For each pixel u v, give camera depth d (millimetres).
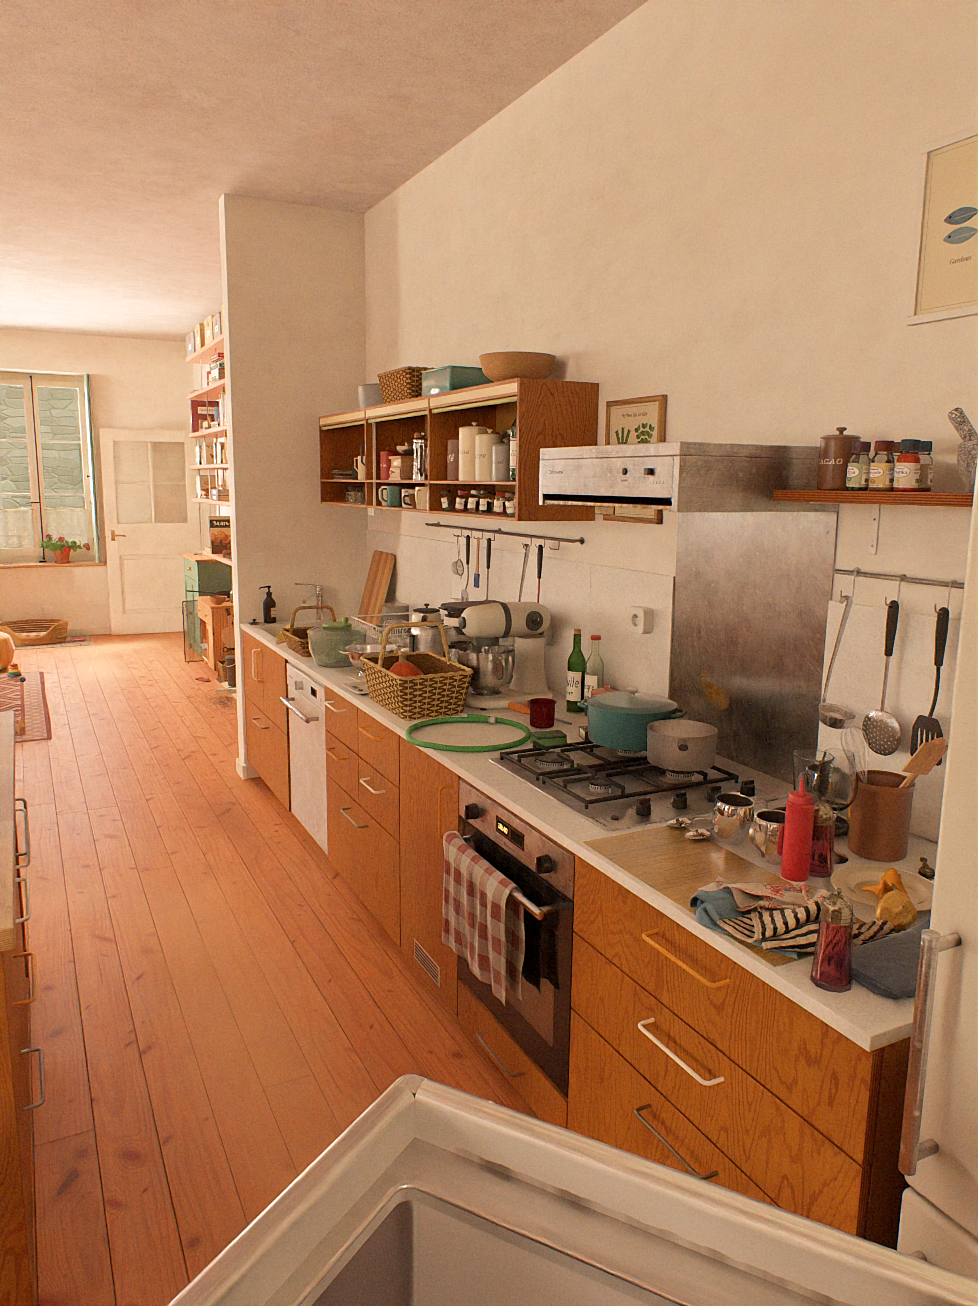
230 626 7631
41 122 3696
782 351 2333
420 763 2794
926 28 1917
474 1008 2558
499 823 2337
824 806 1824
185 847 4151
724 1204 874
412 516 4597
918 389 1992
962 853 1183
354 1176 937
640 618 2864
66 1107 2431
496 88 3324
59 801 4719
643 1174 911
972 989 1183
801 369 2281
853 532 2173
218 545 7749
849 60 2093
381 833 3159
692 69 2559
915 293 1960
